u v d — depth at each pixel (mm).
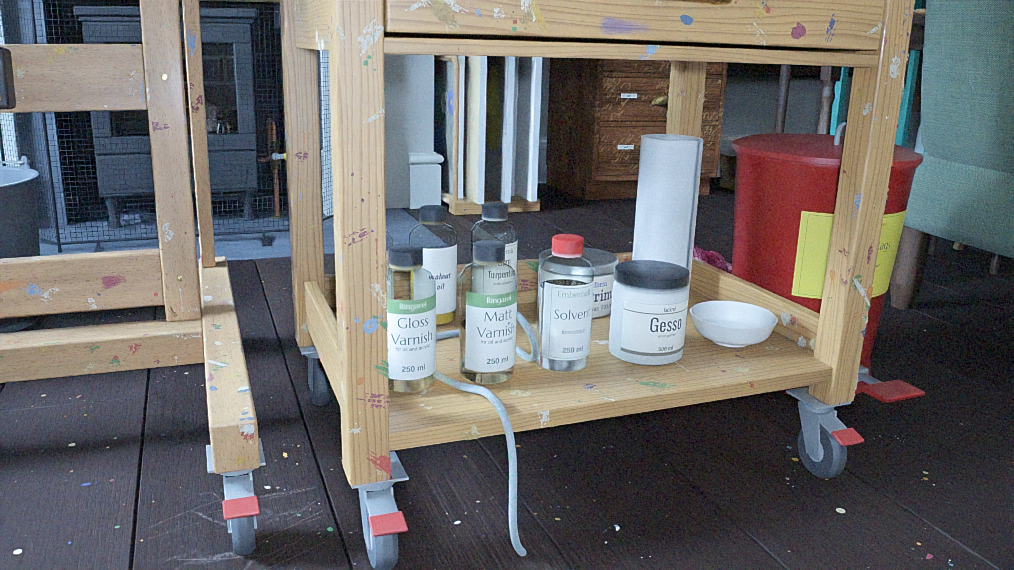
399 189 2517
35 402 1142
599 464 1026
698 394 893
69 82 948
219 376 872
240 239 2096
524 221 2393
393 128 2456
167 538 844
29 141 2099
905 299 1661
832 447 966
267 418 1121
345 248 700
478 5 684
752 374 931
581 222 2401
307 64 1006
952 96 1449
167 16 968
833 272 945
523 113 2482
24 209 1387
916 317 1627
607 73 2597
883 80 860
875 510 932
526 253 2035
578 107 2732
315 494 938
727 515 921
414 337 833
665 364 954
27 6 2010
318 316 972
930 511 930
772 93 3328
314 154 1041
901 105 2694
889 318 1617
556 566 821
